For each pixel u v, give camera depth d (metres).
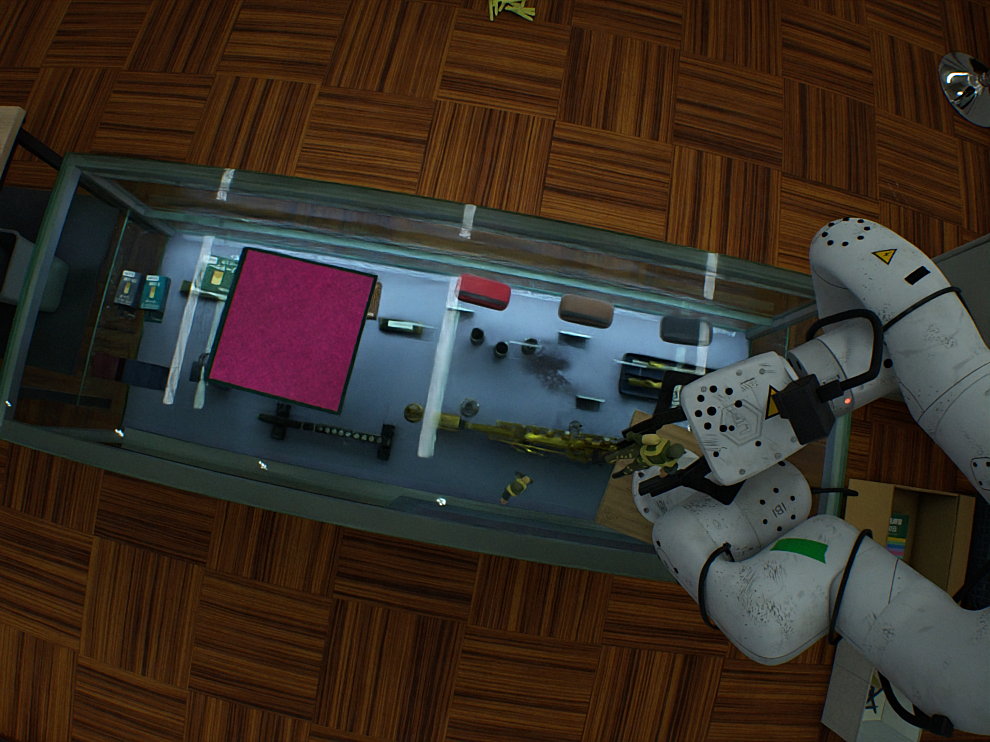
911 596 0.358
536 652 1.697
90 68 1.947
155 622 1.680
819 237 0.472
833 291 0.472
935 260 1.474
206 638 1.678
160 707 1.640
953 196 1.947
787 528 0.514
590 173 1.913
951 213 1.936
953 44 2.059
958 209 1.940
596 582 1.730
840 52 2.021
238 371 0.843
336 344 0.852
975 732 0.272
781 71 1.996
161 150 1.899
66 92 1.932
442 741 1.652
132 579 1.697
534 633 1.706
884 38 2.043
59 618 1.668
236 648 1.677
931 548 1.653
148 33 1.970
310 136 1.913
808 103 1.979
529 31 1.988
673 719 1.672
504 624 1.708
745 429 0.466
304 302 0.859
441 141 1.918
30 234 1.602
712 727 1.669
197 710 1.643
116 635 1.669
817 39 2.026
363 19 1.984
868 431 1.811
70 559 1.698
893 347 0.399
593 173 1.913
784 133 1.956
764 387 0.461
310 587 1.711
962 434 0.347
